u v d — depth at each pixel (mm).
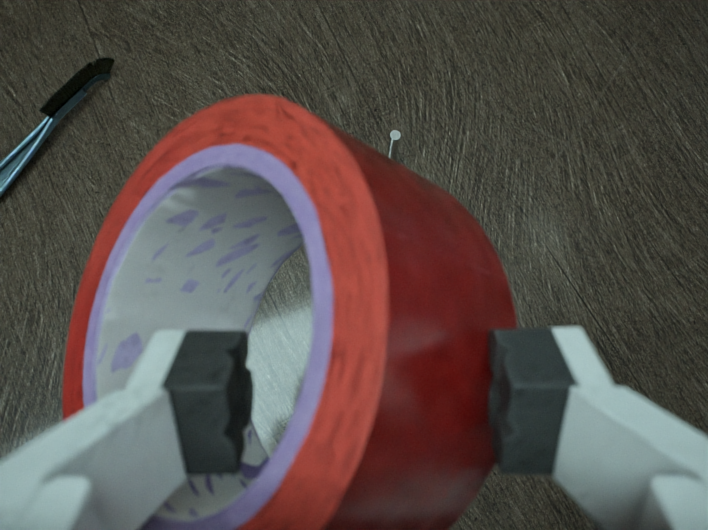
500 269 115
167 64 496
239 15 507
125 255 129
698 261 462
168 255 136
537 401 87
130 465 83
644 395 438
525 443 91
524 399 87
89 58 496
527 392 87
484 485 423
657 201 473
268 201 132
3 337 443
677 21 510
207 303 148
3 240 460
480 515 419
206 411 89
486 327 103
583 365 90
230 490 124
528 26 507
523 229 466
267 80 493
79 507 67
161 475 90
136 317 135
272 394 436
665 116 490
